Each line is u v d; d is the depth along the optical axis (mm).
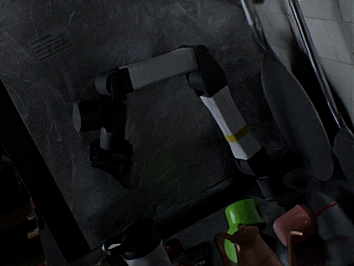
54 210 2039
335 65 1696
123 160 1855
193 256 1891
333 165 1916
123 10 1983
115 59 2003
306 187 1981
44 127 1988
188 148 2106
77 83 1989
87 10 1959
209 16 2048
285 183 2057
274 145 2173
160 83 2048
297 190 1987
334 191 1894
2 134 1963
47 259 2164
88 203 2060
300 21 1530
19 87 1951
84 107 1720
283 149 2174
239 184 2153
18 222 5522
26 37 1931
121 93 1734
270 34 2003
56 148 2007
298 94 1787
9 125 1963
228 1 2054
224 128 1907
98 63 1993
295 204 1917
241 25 2077
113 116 1744
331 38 1644
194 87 1891
